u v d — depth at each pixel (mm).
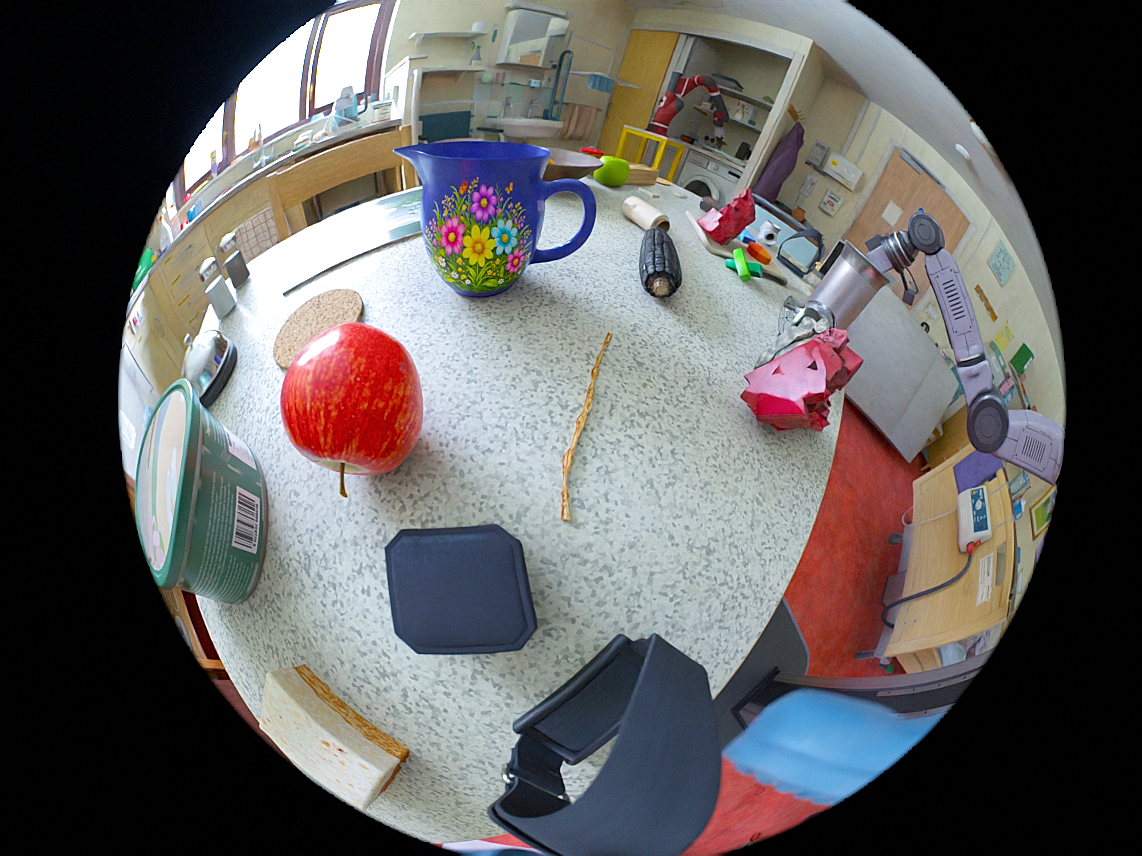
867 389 1292
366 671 67
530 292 241
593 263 293
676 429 192
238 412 107
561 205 388
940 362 949
